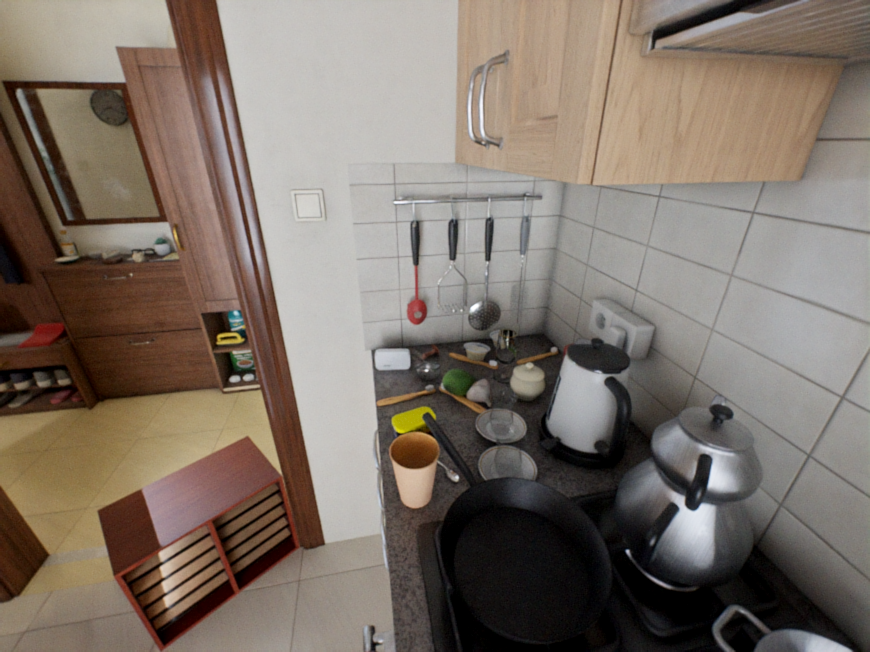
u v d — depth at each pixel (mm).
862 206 444
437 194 1034
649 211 775
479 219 1087
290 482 1364
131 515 1217
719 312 640
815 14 277
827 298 486
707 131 450
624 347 821
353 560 1492
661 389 785
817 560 523
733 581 556
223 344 2393
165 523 1191
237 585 1394
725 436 462
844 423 480
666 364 766
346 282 1100
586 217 994
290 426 1263
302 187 970
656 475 528
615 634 483
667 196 727
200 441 2096
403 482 648
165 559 1155
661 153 451
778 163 487
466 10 799
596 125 424
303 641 1247
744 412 611
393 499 696
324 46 855
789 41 351
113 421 2249
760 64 428
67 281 2083
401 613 526
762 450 587
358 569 1462
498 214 1091
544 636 456
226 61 827
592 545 533
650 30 373
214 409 2349
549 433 813
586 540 545
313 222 1012
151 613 1192
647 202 779
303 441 1304
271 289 1059
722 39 343
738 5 311
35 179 2062
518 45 576
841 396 480
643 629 502
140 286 2167
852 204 453
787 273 530
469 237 1104
